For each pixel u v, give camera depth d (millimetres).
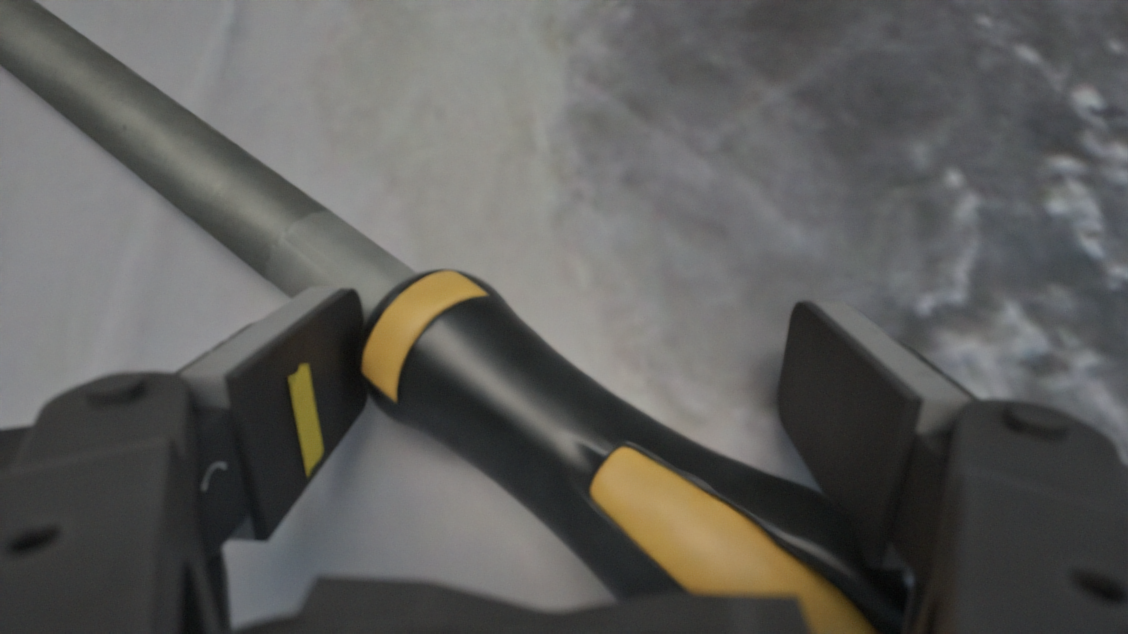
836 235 120
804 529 73
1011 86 129
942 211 120
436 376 88
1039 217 118
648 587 76
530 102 136
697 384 111
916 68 132
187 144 123
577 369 94
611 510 79
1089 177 120
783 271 118
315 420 84
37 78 138
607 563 80
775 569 73
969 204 120
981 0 138
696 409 109
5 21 144
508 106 136
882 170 124
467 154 132
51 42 139
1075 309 111
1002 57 132
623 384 112
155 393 59
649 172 127
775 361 112
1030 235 117
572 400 87
